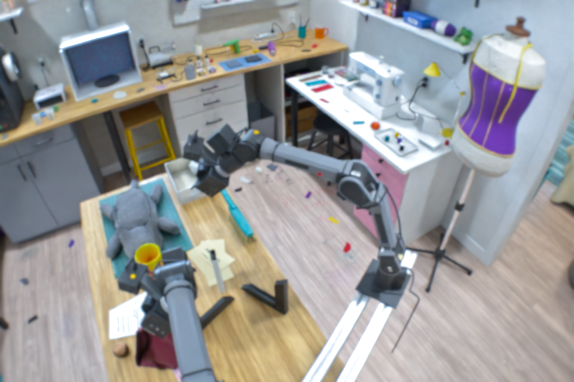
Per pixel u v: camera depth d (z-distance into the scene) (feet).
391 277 3.245
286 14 9.825
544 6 4.347
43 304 6.524
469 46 5.564
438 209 7.531
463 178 7.115
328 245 7.797
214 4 8.303
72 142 6.992
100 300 3.483
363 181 2.730
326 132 8.593
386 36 7.759
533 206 8.459
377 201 2.726
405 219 6.944
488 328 6.009
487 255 7.009
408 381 5.401
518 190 5.872
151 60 8.035
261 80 10.057
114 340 3.138
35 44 6.983
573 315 5.949
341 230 8.122
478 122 4.917
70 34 7.302
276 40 9.464
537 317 6.045
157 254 3.646
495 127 4.699
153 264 3.422
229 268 3.831
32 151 6.604
